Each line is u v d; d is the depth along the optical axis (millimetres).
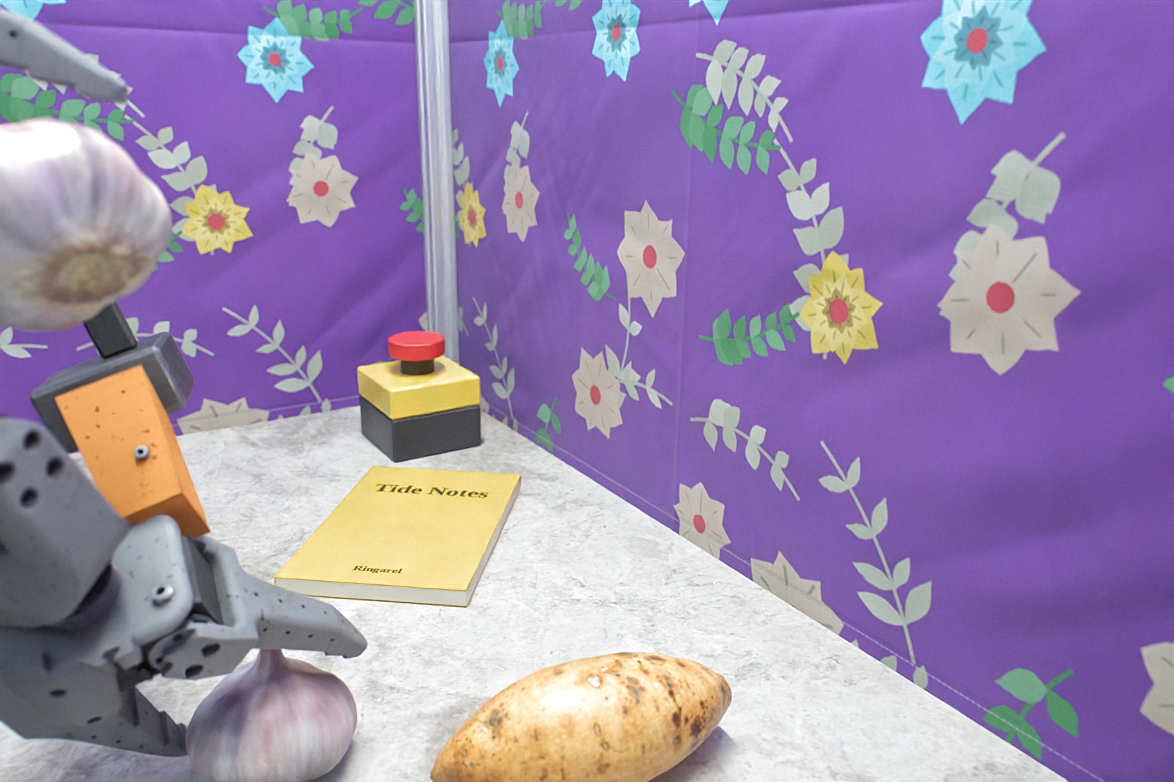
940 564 384
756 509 478
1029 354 336
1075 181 312
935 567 387
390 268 738
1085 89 305
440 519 532
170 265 649
